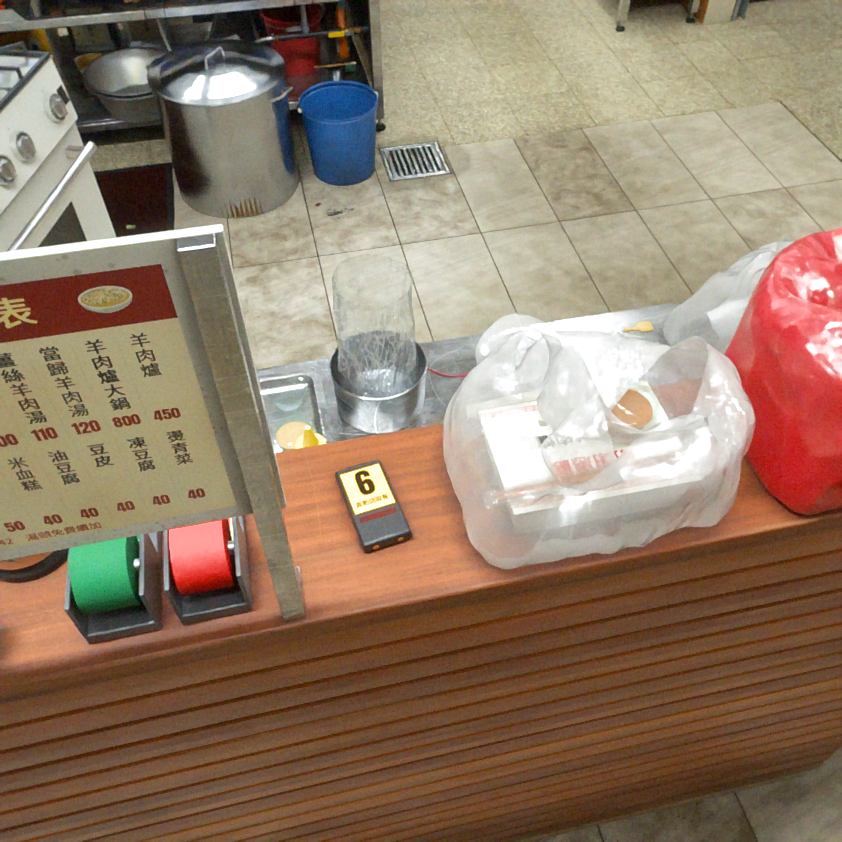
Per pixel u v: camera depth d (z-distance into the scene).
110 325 0.449
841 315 0.693
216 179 2.916
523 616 0.865
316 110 3.170
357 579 0.738
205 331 0.451
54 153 1.992
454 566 0.746
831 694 1.311
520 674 0.979
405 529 0.756
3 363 0.453
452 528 0.773
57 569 0.749
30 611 0.721
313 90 3.119
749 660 1.114
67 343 0.452
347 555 0.755
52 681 0.686
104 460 0.527
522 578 0.738
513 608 0.843
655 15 4.134
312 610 0.719
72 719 0.810
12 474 0.519
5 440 0.496
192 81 2.763
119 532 0.587
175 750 0.920
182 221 3.035
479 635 0.873
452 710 1.017
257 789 1.069
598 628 0.928
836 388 0.757
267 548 0.622
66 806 0.967
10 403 0.475
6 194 1.787
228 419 0.507
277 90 2.821
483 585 0.734
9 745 0.821
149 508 0.573
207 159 2.858
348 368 1.298
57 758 0.868
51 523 0.562
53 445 0.507
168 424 0.516
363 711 0.961
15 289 0.419
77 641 0.702
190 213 3.068
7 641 0.703
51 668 0.687
